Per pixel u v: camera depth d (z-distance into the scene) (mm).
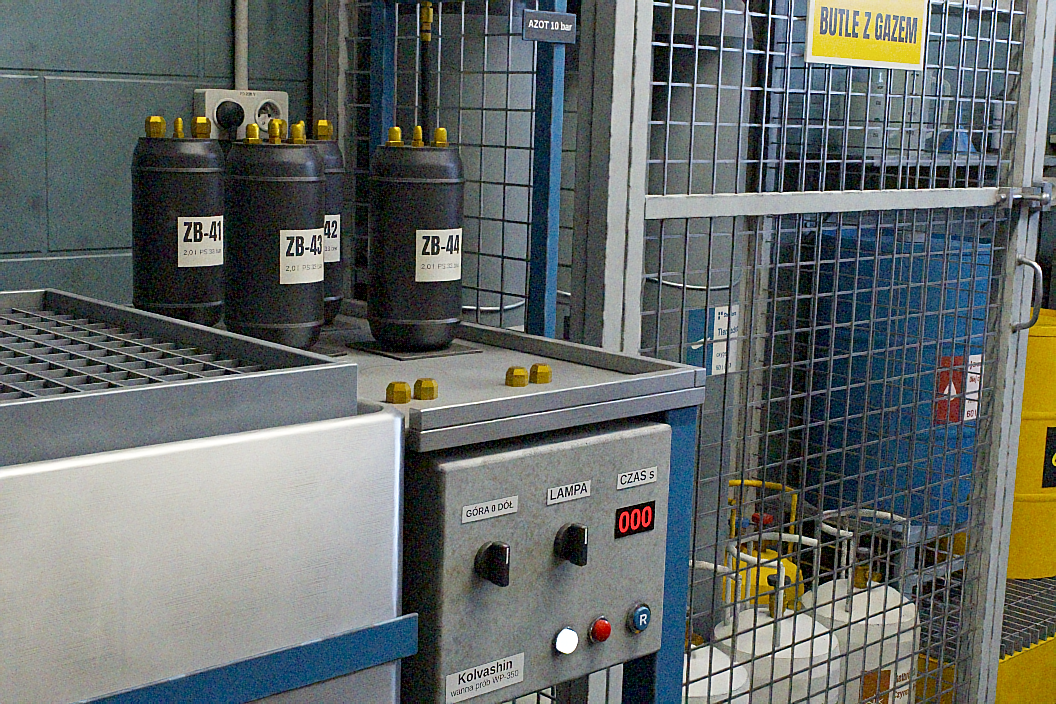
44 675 1108
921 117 2307
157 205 1766
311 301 1668
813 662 2470
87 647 1129
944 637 2592
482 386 1552
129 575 1146
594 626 1513
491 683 1428
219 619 1209
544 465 1435
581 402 1465
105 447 1165
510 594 1429
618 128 1831
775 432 2169
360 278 2361
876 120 3053
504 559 1380
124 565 1141
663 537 1574
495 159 2198
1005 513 2654
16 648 1089
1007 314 2571
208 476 1182
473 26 2155
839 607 2674
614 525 1518
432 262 1704
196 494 1176
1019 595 3245
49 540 1095
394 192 1690
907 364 2963
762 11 2944
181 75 2150
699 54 2506
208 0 2162
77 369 1370
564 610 1485
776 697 2463
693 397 1583
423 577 1381
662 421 1572
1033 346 3248
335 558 1282
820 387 3105
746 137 2602
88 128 2063
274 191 1623
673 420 1573
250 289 1643
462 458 1379
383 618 1329
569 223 2380
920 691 2918
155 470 1148
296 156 1631
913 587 3251
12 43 1972
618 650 1551
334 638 1286
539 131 1754
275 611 1246
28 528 1082
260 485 1217
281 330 1650
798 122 3162
